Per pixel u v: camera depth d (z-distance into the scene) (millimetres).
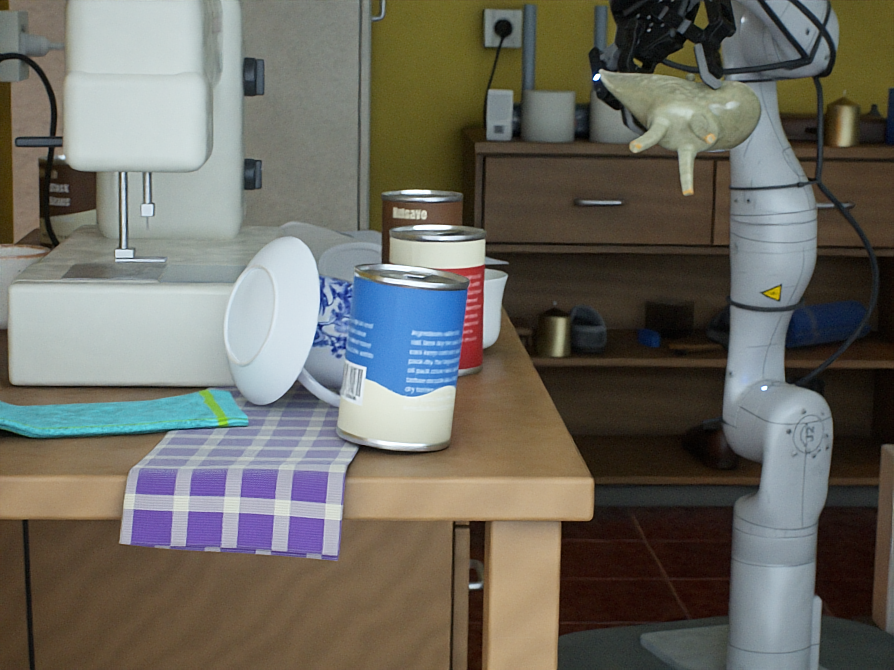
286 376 1315
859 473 4095
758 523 2097
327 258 1891
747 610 2119
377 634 2037
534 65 4104
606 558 3708
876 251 3978
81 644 2021
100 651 2023
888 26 4311
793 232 2042
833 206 3902
